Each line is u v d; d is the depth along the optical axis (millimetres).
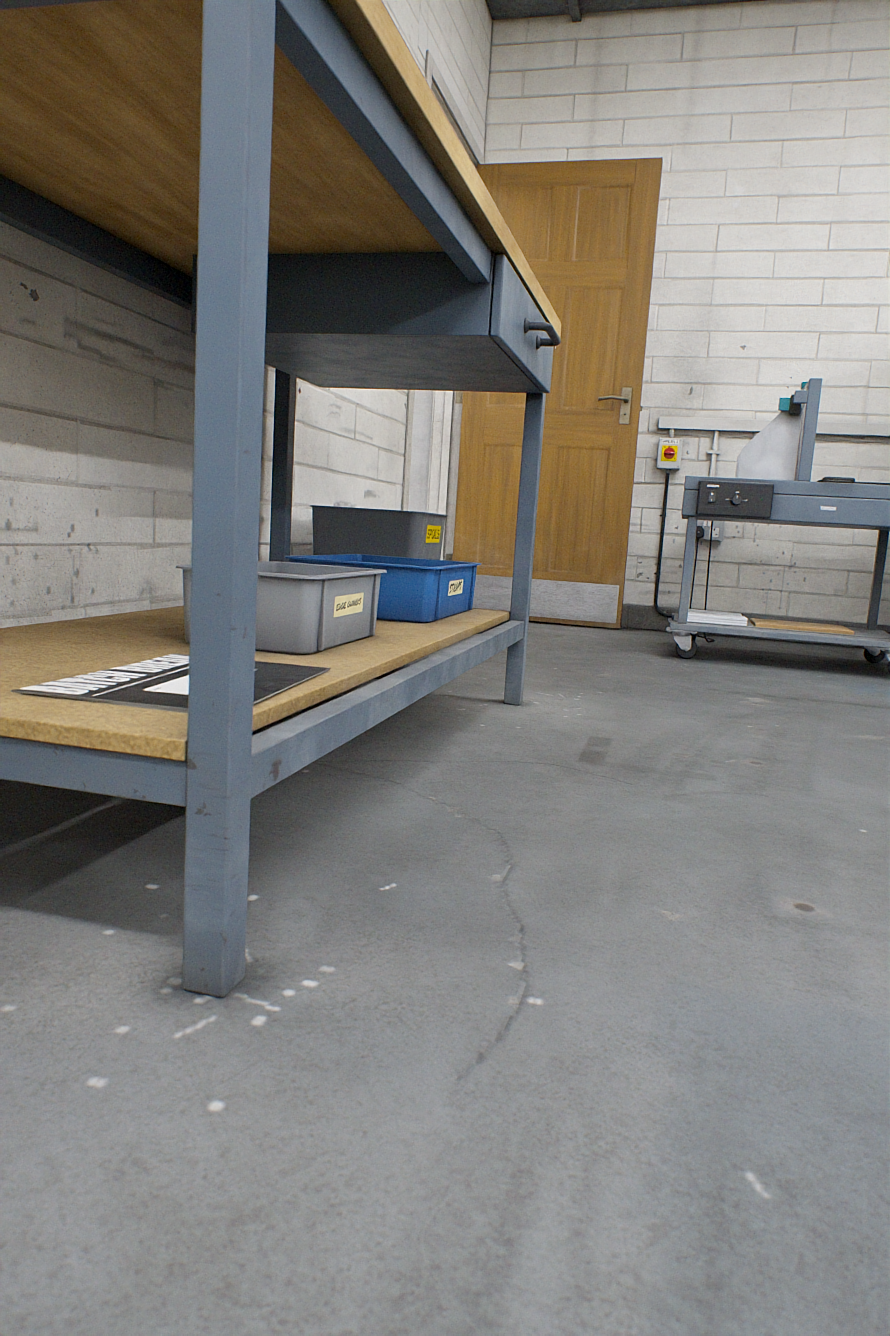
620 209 3804
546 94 3946
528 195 3890
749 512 3002
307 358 1764
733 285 3854
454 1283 484
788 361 3838
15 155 1165
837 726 2112
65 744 761
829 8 3638
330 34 783
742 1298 487
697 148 3822
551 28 3906
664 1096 660
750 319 3854
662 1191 563
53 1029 695
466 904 975
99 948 826
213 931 747
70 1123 590
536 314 1753
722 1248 520
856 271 3732
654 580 4089
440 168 1119
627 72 3855
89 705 837
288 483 2205
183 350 1854
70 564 1575
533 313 1721
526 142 3990
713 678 2749
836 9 3632
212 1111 611
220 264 673
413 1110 626
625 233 3814
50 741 763
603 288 3861
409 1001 769
